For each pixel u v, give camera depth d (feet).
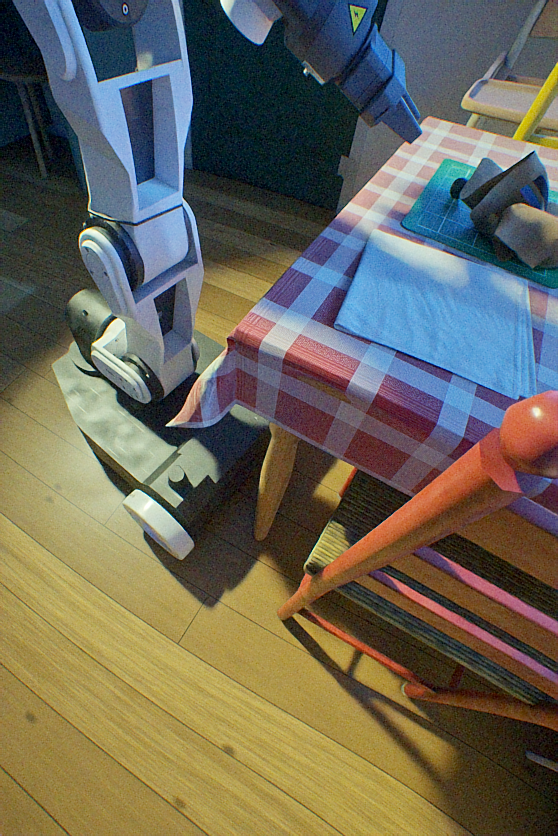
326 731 2.635
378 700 2.748
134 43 5.578
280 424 1.520
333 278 1.389
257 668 2.852
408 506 0.765
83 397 3.394
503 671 1.597
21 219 5.881
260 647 2.933
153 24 1.415
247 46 4.896
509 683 1.574
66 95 1.346
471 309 1.334
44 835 2.279
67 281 5.044
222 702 2.718
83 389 3.439
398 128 1.531
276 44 4.723
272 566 3.267
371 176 5.429
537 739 2.634
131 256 1.916
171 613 3.037
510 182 1.428
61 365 3.574
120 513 3.446
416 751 2.577
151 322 2.324
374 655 2.411
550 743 2.626
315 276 1.388
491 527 0.631
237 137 5.971
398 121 1.508
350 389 1.146
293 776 2.485
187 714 2.665
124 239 1.868
